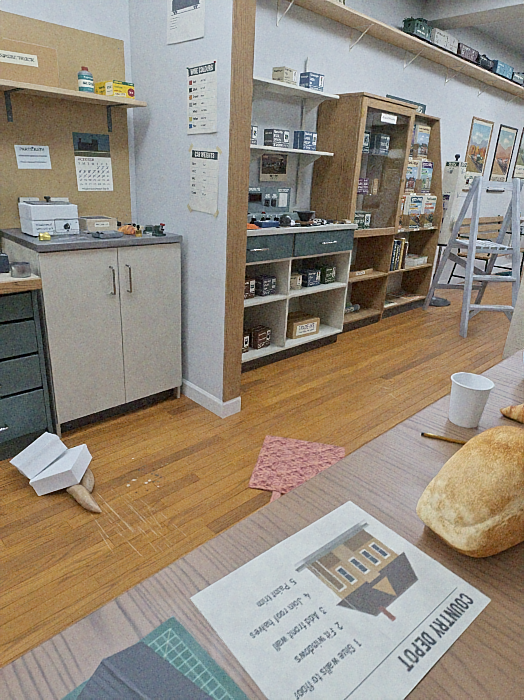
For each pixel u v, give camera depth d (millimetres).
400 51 3841
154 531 1651
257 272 3167
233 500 1827
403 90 4021
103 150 2372
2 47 1814
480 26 4487
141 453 2090
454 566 593
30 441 2049
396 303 4376
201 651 468
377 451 831
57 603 1363
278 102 3107
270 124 3114
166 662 453
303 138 3116
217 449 2152
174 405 2524
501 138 5642
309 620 509
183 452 2115
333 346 3524
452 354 3500
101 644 472
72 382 2108
